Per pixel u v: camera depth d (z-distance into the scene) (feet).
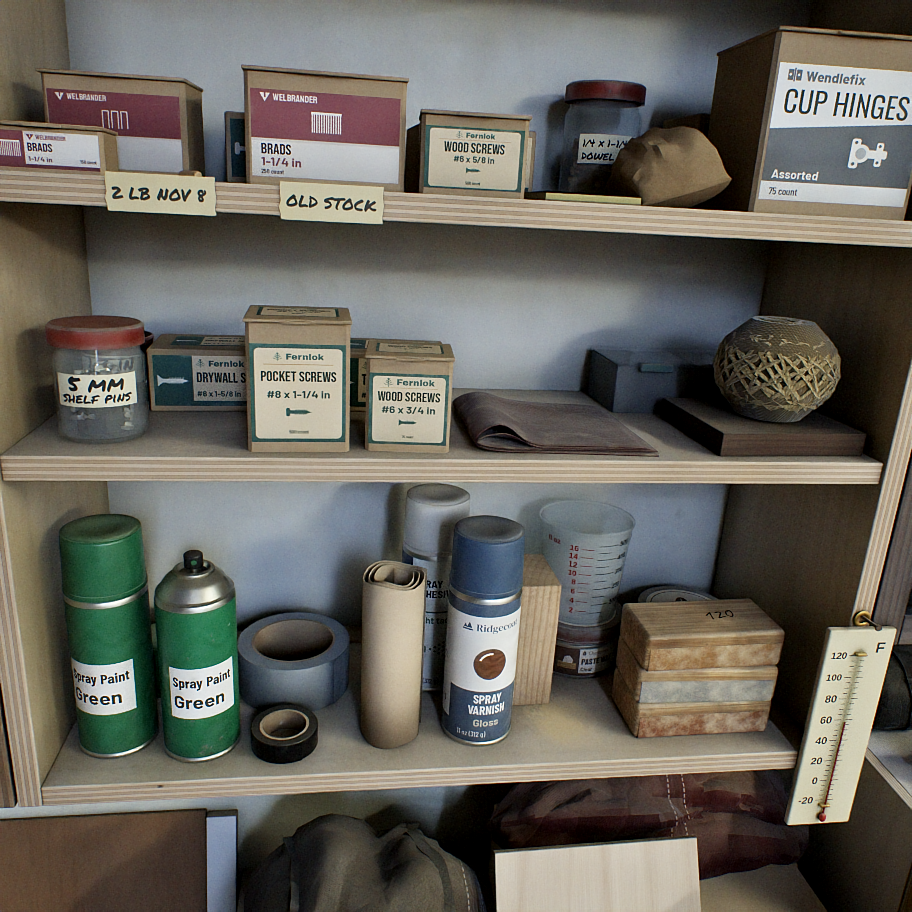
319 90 1.775
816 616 2.448
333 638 2.583
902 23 2.092
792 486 2.584
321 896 2.426
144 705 2.238
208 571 2.133
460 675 2.300
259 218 2.480
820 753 2.390
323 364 1.913
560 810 2.775
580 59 2.459
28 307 1.996
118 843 3.111
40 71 1.840
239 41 2.321
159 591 2.119
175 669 2.133
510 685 2.345
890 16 2.138
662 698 2.401
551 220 1.828
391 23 2.359
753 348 2.148
